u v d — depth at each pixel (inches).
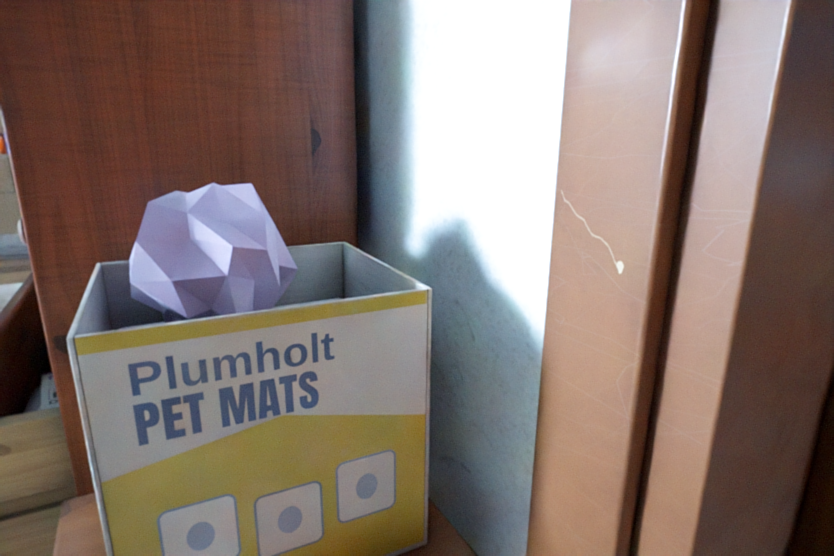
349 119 19.18
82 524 15.53
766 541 10.80
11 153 14.94
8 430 17.35
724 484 9.38
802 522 13.22
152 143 16.49
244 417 11.42
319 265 18.04
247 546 12.25
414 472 13.94
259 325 11.05
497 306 13.95
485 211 13.93
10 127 14.79
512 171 12.71
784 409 9.73
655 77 8.36
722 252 8.28
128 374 10.14
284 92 17.92
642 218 8.89
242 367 11.12
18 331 24.89
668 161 8.39
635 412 9.63
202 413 10.98
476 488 16.11
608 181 9.45
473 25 13.42
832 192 8.62
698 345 8.84
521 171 12.41
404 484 13.89
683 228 8.83
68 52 14.97
